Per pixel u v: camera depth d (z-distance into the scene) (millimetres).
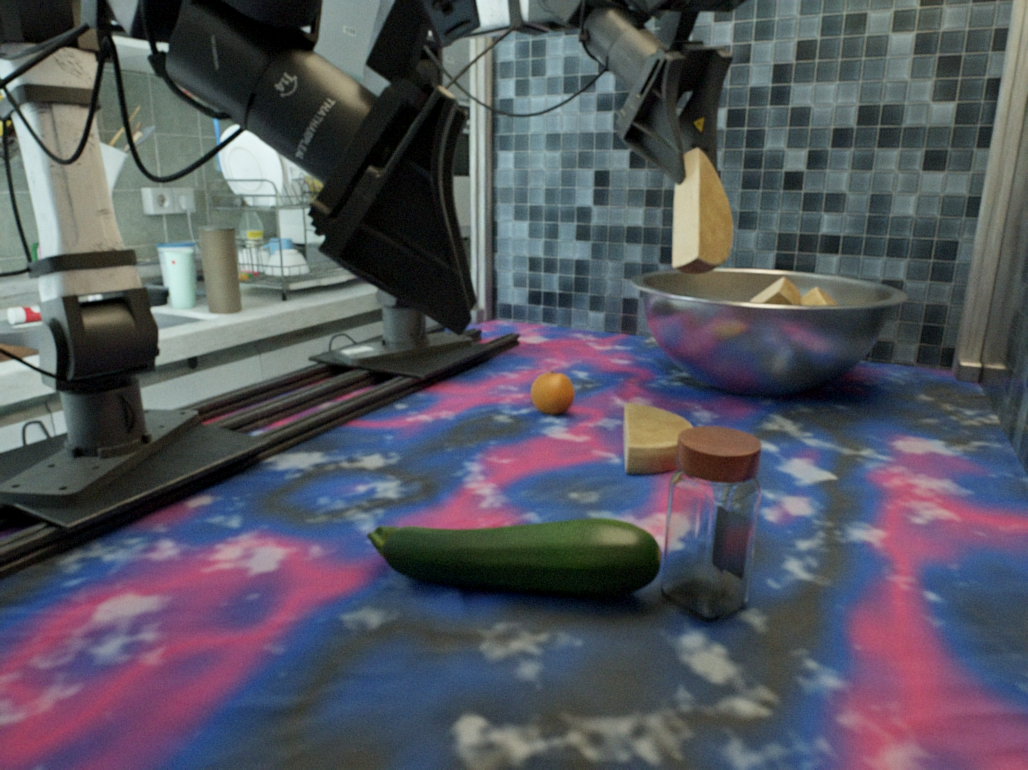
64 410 578
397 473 646
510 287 1327
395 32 349
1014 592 459
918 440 736
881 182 999
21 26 508
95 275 543
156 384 1348
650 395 888
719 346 793
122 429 587
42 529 497
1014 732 339
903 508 581
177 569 482
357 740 335
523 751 330
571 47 1164
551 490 613
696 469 407
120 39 1537
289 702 359
